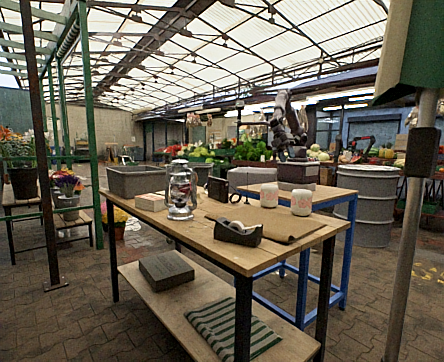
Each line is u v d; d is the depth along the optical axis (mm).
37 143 1734
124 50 6240
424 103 677
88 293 1838
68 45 2851
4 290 1862
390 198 2642
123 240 2846
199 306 1330
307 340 1107
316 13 3919
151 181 1426
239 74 6734
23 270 2154
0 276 2055
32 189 2308
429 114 672
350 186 2761
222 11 4305
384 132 9243
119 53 6090
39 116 1719
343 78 5593
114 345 1367
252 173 3507
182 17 4679
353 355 1321
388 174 2598
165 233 1035
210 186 1410
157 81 7962
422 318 1612
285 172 1554
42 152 1758
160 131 16429
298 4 3824
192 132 12314
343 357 1307
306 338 1118
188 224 953
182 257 1902
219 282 1564
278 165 1593
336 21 4006
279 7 3948
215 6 4214
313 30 4356
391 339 796
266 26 4500
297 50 5022
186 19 4395
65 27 2734
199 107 7056
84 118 13454
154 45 5995
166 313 1272
